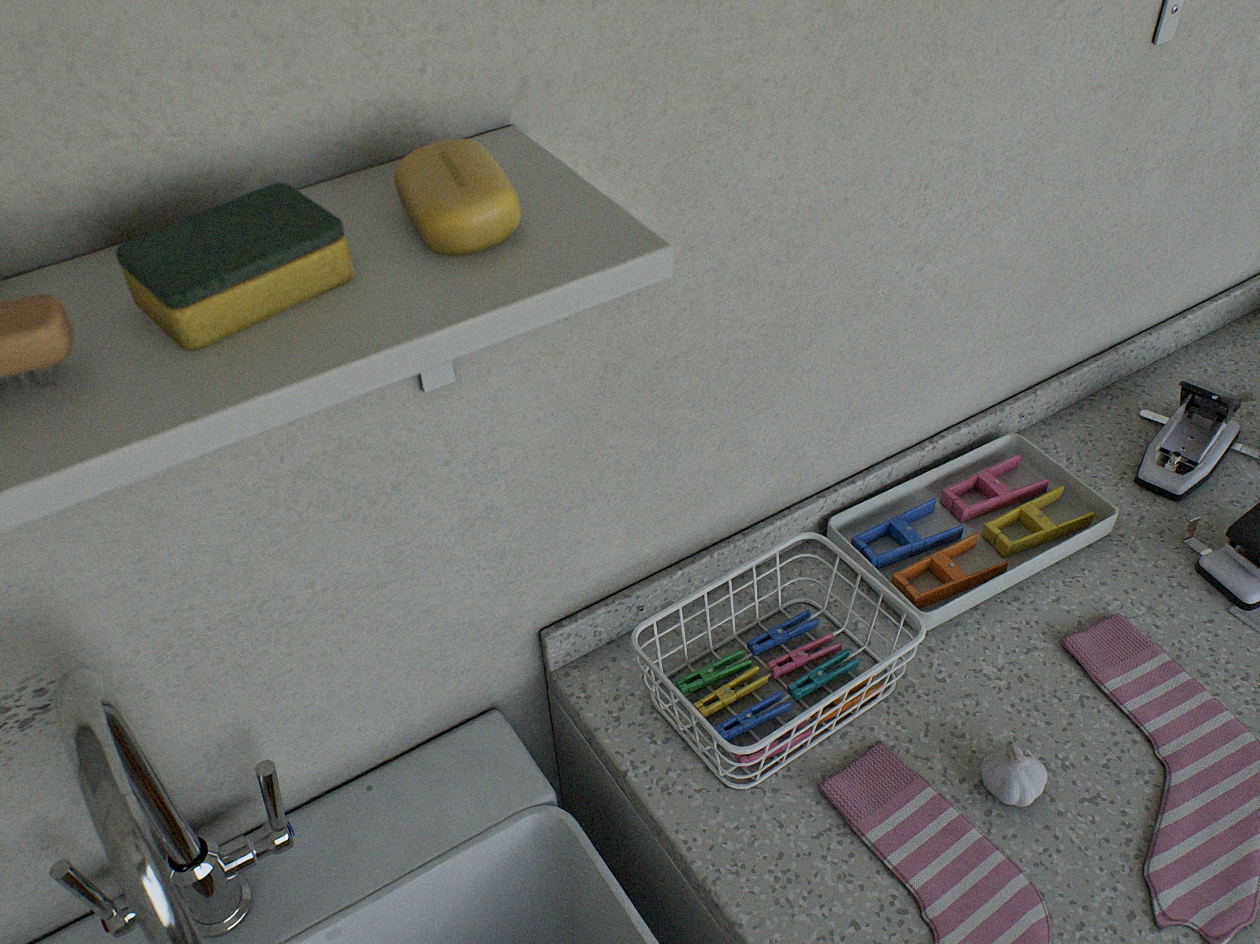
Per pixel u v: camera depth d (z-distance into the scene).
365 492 0.802
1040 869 0.869
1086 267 1.156
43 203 0.573
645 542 1.015
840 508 1.136
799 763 0.948
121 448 0.476
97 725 0.593
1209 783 0.914
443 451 0.820
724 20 0.737
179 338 0.521
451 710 1.002
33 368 0.492
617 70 0.715
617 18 0.693
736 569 1.006
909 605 1.035
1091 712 0.975
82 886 0.786
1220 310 1.353
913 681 1.006
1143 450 1.222
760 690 1.005
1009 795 0.887
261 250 0.530
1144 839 0.884
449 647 0.951
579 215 0.607
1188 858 0.866
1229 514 1.146
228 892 0.862
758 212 0.855
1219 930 0.822
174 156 0.595
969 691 0.996
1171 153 1.121
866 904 0.854
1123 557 1.107
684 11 0.716
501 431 0.840
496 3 0.645
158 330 0.540
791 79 0.797
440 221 0.562
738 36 0.750
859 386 1.057
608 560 1.001
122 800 0.571
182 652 0.794
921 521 1.150
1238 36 1.068
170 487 0.711
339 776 0.969
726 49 0.751
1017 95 0.941
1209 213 1.232
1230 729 0.950
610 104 0.726
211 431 0.494
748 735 0.970
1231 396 1.145
